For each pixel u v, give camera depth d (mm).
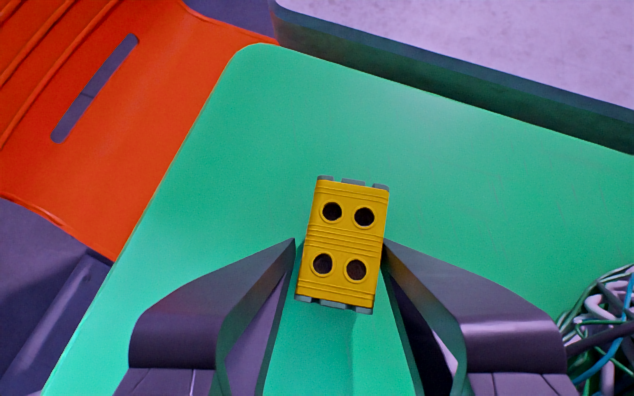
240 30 563
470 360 65
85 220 479
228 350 75
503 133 183
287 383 152
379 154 183
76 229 473
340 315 159
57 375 157
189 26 568
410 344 104
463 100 222
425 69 210
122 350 159
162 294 166
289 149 186
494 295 79
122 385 67
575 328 131
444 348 102
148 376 68
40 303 899
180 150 190
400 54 207
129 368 70
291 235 172
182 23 566
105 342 161
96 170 507
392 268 119
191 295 83
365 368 152
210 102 197
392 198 175
